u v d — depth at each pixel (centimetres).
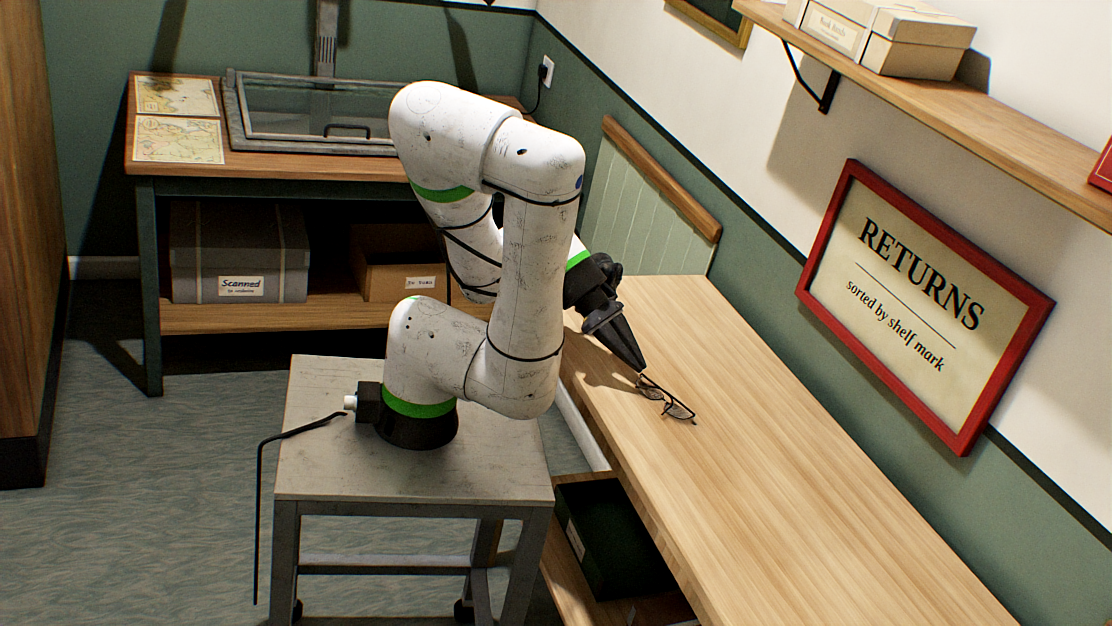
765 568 137.5
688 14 220.8
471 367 147.4
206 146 247.0
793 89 188.0
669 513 143.8
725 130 211.4
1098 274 127.7
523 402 145.8
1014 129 128.6
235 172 240.3
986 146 120.2
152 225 243.0
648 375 175.5
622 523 220.5
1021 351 137.7
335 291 299.1
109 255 316.5
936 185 153.9
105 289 314.2
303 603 220.8
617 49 260.6
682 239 228.2
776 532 144.7
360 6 297.3
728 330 195.8
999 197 142.3
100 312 302.8
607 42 266.3
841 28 148.3
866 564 142.4
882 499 156.8
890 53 139.0
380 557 210.2
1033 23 135.9
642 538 217.5
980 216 145.8
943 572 144.2
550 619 230.4
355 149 257.7
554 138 120.7
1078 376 131.0
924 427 158.0
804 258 186.3
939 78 144.6
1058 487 134.5
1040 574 137.8
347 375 174.5
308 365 174.9
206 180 242.0
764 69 196.9
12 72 210.0
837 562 141.6
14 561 215.9
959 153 149.2
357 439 159.8
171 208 284.7
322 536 239.5
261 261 276.8
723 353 187.5
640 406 166.5
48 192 263.8
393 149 262.0
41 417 234.8
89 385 271.9
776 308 195.5
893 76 141.7
